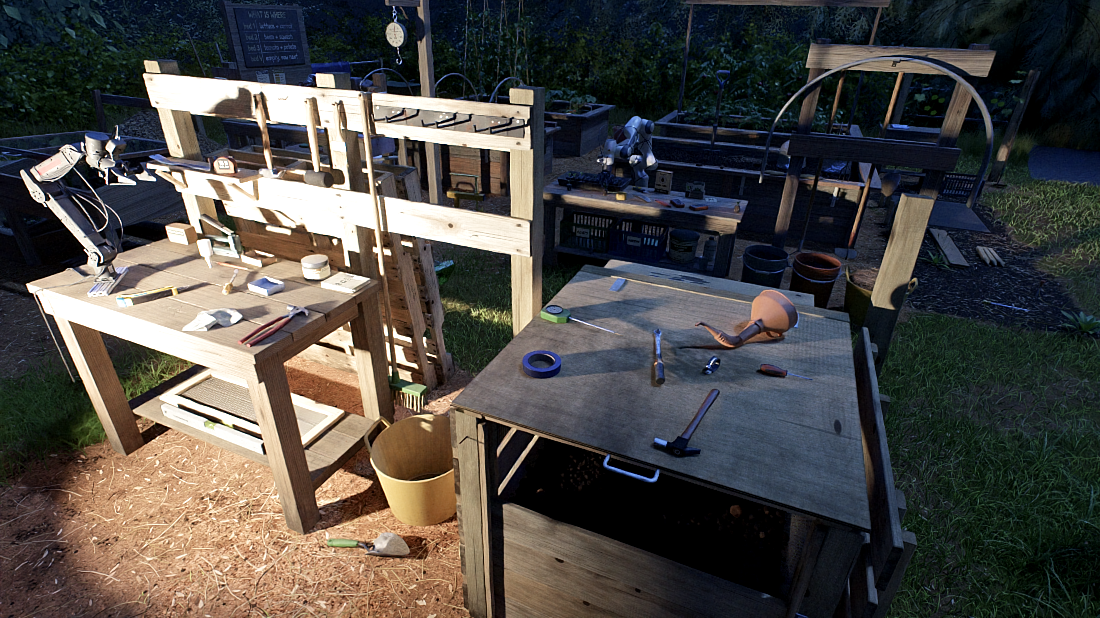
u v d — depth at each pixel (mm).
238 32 5692
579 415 1430
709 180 5423
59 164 1924
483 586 1788
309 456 2277
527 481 1857
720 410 1463
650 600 1537
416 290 2687
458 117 1874
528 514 1589
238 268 2321
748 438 1367
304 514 2144
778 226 4116
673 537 1664
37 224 4403
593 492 1816
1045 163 8661
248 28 5776
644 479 1253
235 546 2117
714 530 1719
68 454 2478
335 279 2192
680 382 1573
